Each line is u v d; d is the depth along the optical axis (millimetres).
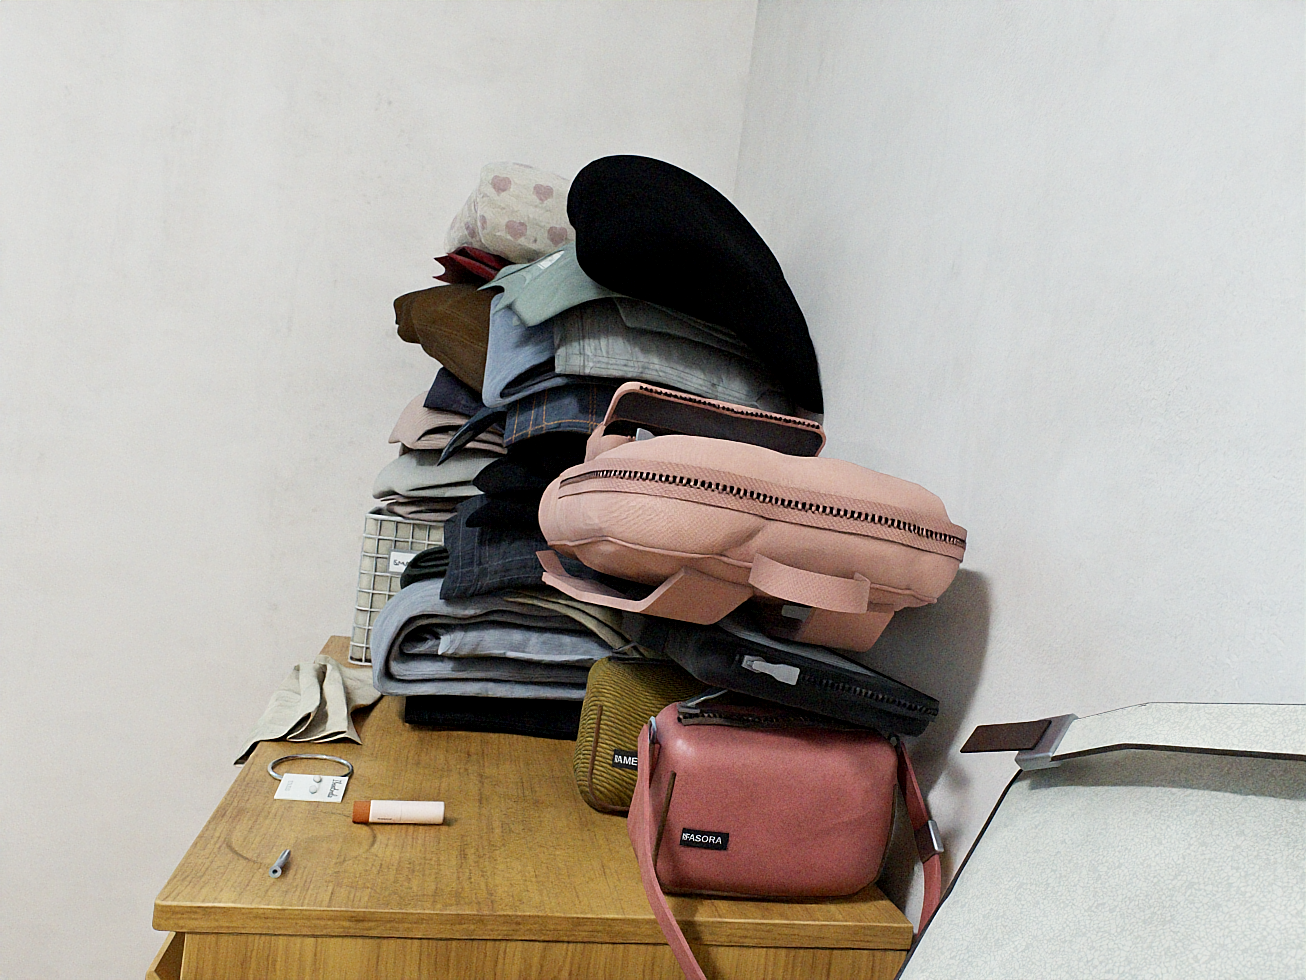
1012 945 371
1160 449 513
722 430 849
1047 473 608
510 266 1124
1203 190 504
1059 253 624
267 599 1372
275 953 584
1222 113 498
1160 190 537
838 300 995
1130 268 554
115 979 1357
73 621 1325
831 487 577
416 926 597
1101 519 553
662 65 1444
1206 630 468
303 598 1381
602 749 783
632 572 632
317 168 1358
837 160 1046
